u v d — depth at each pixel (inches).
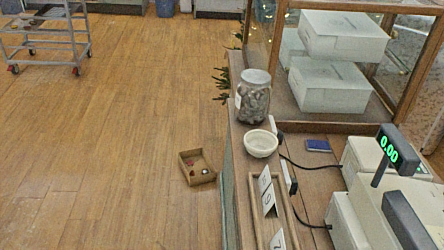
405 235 24.47
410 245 23.95
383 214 27.86
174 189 86.30
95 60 138.17
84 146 97.04
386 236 26.67
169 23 174.45
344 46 43.03
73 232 74.79
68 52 142.32
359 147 38.28
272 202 27.67
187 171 91.38
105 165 91.57
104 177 88.13
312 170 41.89
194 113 113.02
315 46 43.11
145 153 96.23
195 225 78.09
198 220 79.24
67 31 133.01
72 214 78.51
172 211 80.84
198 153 96.08
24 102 112.25
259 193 30.46
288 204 29.06
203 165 93.56
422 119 96.32
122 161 93.16
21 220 76.44
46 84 121.73
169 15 179.67
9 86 119.28
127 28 166.08
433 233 27.03
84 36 155.79
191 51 150.07
